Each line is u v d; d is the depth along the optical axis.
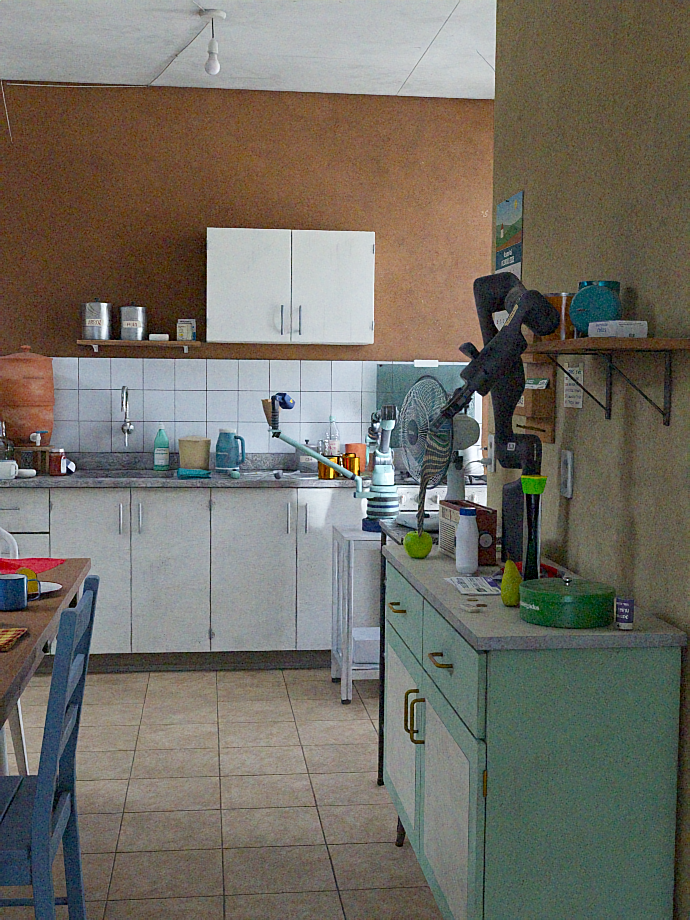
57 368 5.537
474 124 5.699
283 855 3.228
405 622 2.968
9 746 4.145
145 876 3.083
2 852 2.151
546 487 3.130
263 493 5.143
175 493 5.096
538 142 3.213
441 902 2.507
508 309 2.613
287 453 5.694
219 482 5.079
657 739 2.216
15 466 5.262
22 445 5.257
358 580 5.223
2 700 2.032
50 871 2.187
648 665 2.203
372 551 5.221
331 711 4.623
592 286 2.395
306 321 5.364
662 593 2.333
